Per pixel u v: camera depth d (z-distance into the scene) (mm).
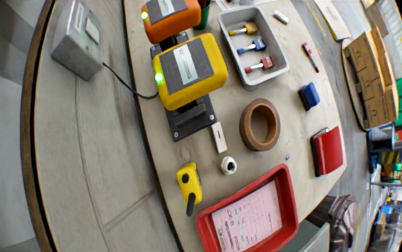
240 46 384
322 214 695
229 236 330
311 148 350
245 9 349
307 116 362
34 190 60
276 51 350
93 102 189
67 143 115
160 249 257
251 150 358
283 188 328
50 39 90
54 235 60
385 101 543
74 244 79
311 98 319
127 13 414
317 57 382
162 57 199
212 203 347
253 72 375
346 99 1261
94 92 197
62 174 96
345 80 1290
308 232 488
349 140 1202
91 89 189
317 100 304
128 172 251
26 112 67
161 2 211
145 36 399
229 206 338
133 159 291
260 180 306
